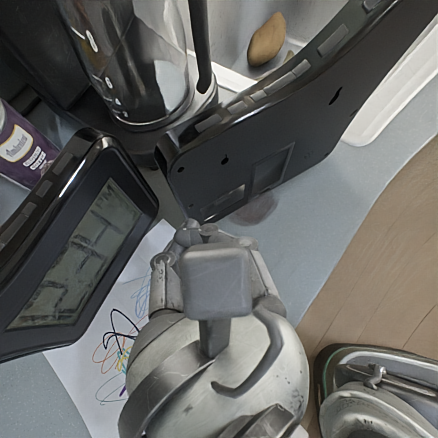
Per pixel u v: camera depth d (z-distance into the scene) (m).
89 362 0.301
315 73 0.177
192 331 0.102
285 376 0.092
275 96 0.177
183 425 0.079
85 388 0.293
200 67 0.265
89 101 0.368
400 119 0.331
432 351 1.033
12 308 0.191
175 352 0.091
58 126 0.420
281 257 0.304
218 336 0.082
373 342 1.055
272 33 0.591
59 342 0.264
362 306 1.099
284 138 0.227
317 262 0.296
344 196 0.314
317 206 0.315
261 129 0.197
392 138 0.326
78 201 0.201
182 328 0.105
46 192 0.182
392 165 0.316
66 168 0.186
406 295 1.089
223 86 0.390
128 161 0.235
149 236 0.337
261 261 0.142
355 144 0.330
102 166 0.207
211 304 0.054
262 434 0.072
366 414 0.209
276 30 0.591
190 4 0.229
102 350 0.303
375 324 1.072
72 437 0.283
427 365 0.807
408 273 1.112
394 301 1.088
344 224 0.304
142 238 0.328
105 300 0.321
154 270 0.162
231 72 0.395
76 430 0.284
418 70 0.342
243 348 0.094
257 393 0.084
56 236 0.196
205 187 0.234
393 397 0.265
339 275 1.152
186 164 0.189
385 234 1.172
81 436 0.281
